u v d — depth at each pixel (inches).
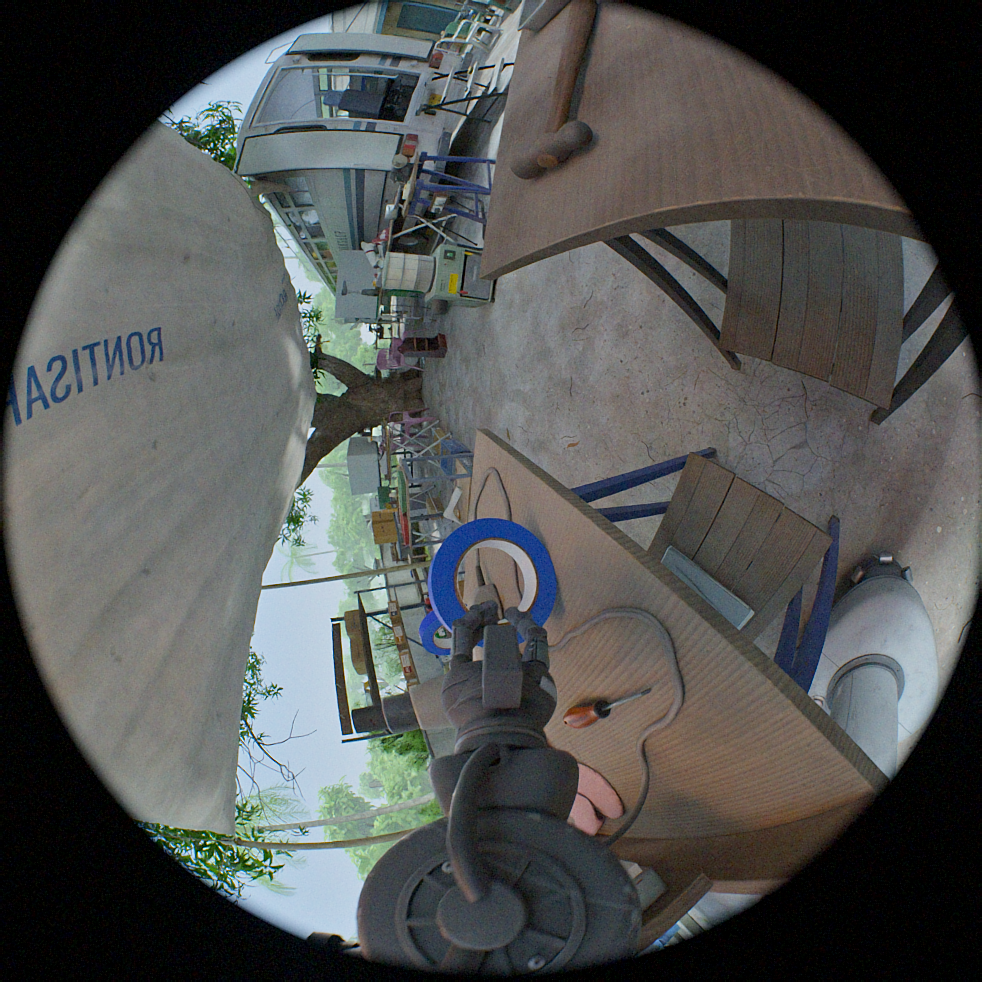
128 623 12.89
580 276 42.06
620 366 38.93
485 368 85.32
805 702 2.10
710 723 3.86
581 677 8.80
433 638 17.11
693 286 24.33
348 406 171.28
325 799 254.90
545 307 53.33
